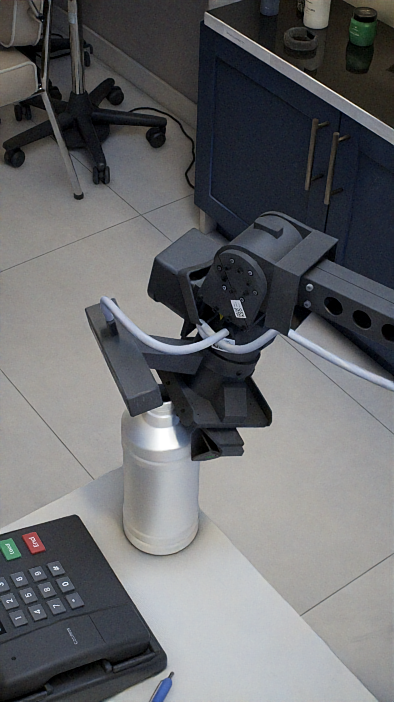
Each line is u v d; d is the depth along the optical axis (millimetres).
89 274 2640
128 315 2531
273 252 872
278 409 2319
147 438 995
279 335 2496
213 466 2193
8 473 2162
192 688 998
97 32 3421
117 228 2784
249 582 1088
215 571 1097
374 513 2115
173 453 994
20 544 1064
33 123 3156
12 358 2411
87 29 3445
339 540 2064
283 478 2175
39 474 2162
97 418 2282
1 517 2079
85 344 2452
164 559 1106
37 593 1020
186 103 3133
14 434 2241
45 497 2119
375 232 2162
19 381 2357
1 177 2942
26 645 930
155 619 1052
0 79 2468
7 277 2622
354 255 2250
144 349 930
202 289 914
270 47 2204
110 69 3412
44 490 2132
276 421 2292
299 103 2185
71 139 2986
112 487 1175
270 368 2413
